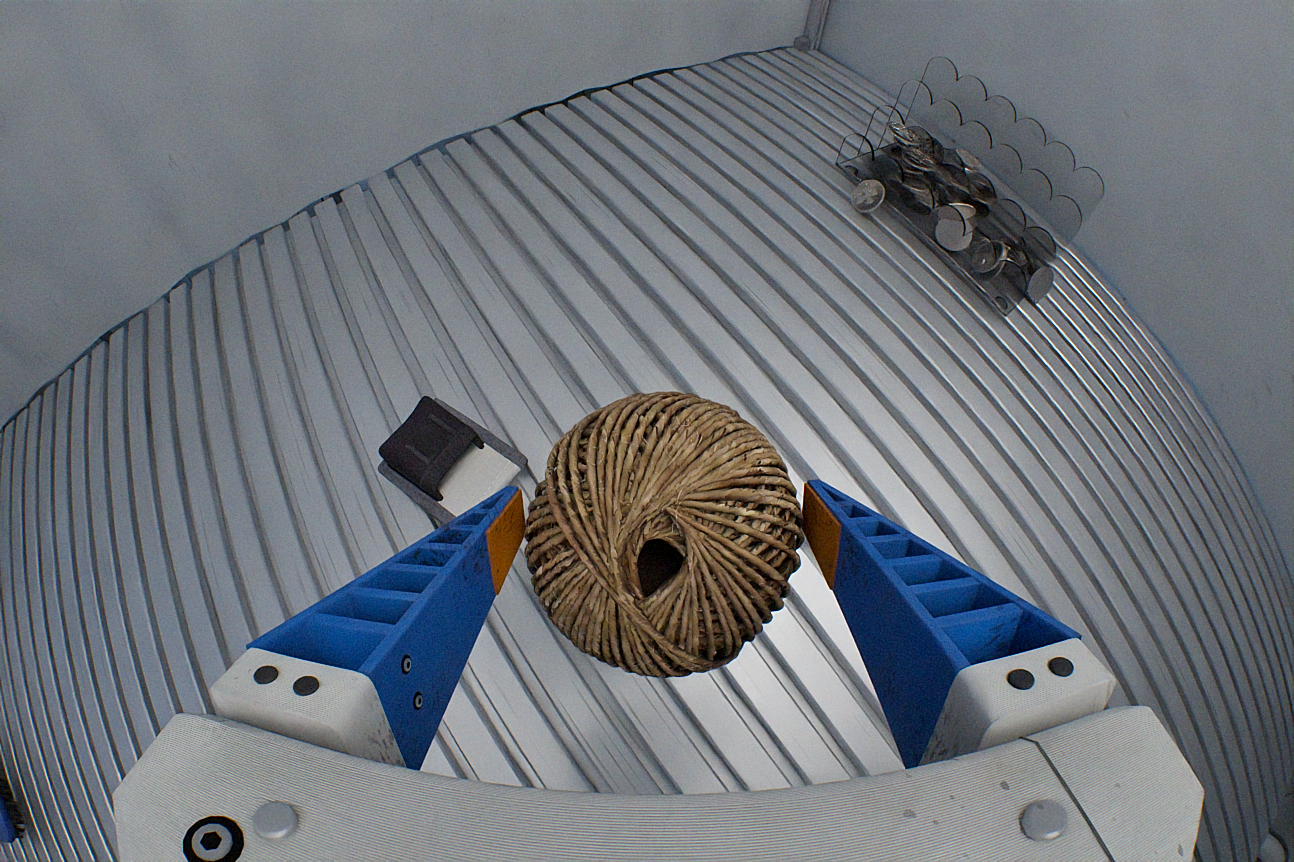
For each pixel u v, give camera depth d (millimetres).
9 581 262
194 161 357
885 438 344
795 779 248
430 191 473
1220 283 295
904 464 334
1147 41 249
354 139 447
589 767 257
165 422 350
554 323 392
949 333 391
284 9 307
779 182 479
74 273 333
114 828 180
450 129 513
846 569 117
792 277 416
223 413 355
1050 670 54
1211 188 262
